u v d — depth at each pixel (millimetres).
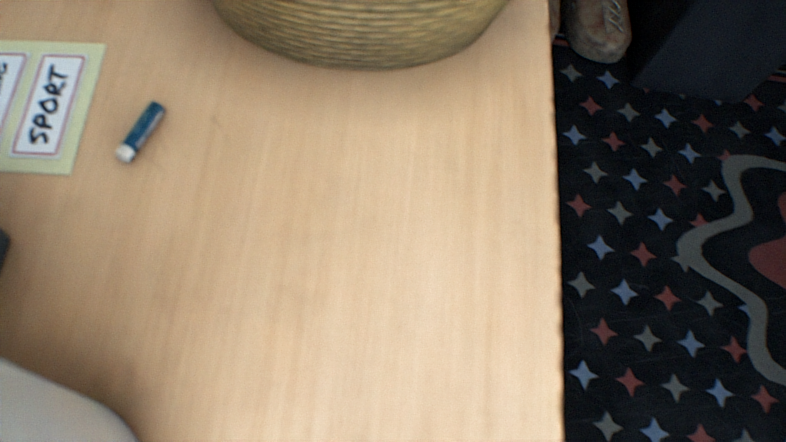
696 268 985
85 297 298
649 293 966
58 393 203
